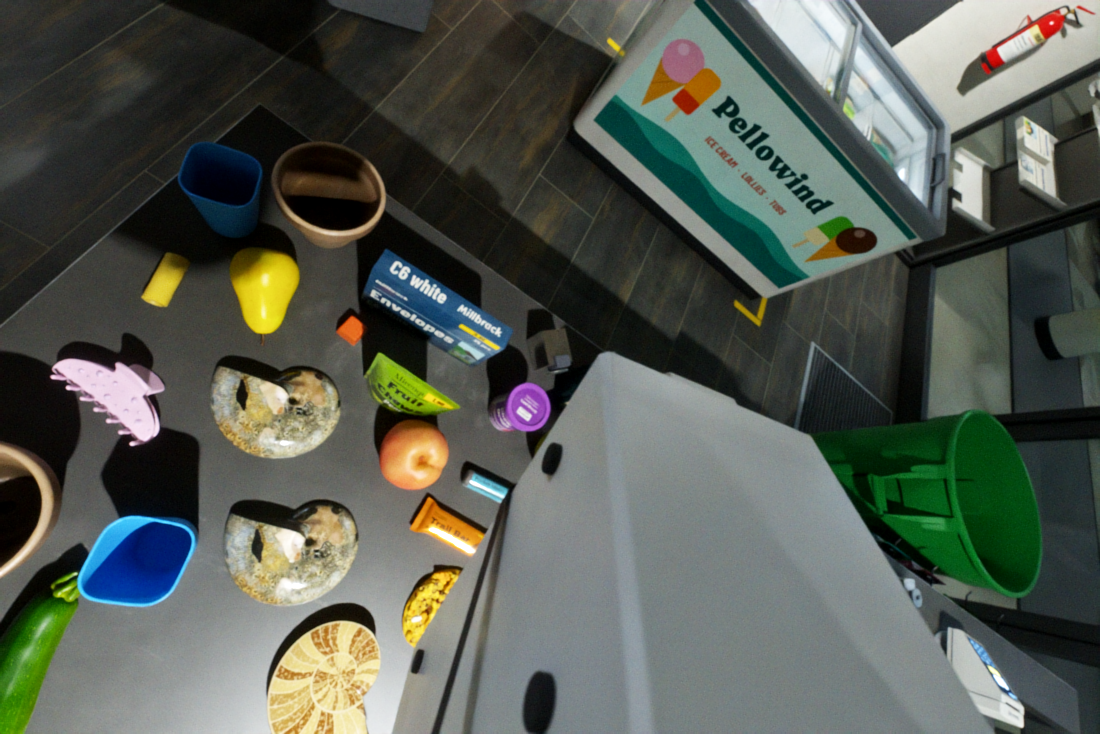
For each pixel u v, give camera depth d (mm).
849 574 67
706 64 1558
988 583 1477
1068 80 3245
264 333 528
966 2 3167
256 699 467
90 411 455
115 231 496
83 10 1311
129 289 491
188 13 1441
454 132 1806
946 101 3668
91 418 455
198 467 485
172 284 494
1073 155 2843
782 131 1638
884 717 50
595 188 2096
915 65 3560
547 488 86
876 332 2989
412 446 516
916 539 1591
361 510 548
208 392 503
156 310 498
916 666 58
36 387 441
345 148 533
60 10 1285
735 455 79
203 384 503
